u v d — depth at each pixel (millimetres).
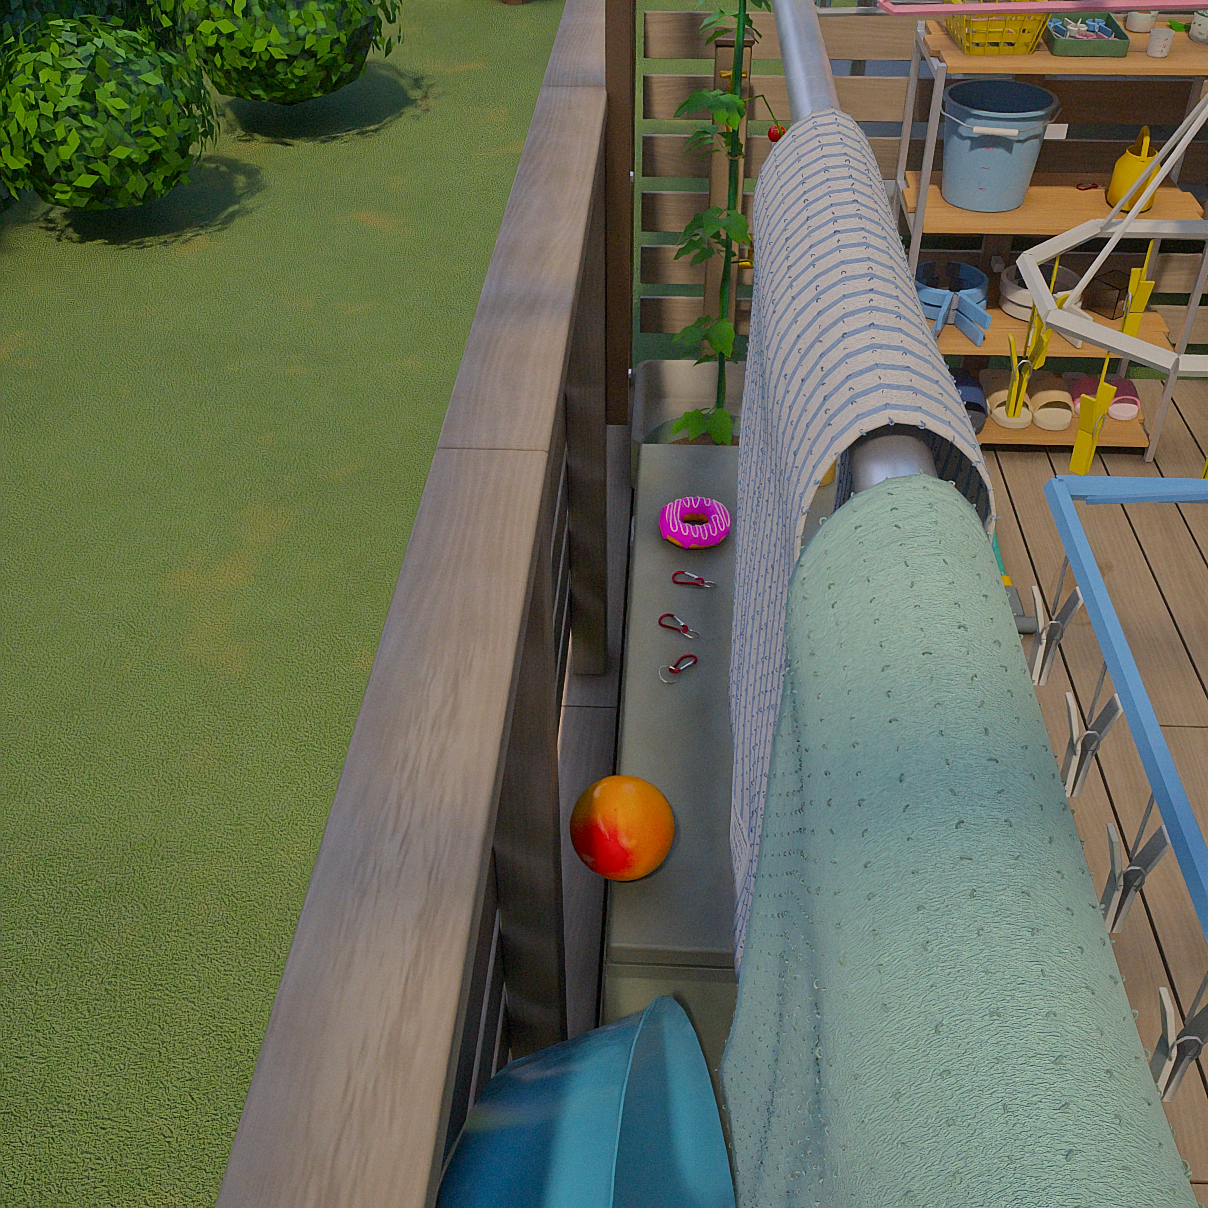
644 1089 1397
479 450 1105
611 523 2896
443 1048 663
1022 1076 287
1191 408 3260
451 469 1083
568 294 1337
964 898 328
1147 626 2602
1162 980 1959
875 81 2952
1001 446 3130
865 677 409
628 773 1526
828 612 448
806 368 588
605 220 1979
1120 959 1989
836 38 2901
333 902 735
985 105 2852
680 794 1499
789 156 758
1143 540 2828
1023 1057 291
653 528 1909
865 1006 334
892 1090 311
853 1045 332
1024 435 3065
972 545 447
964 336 2968
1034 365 910
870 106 2986
